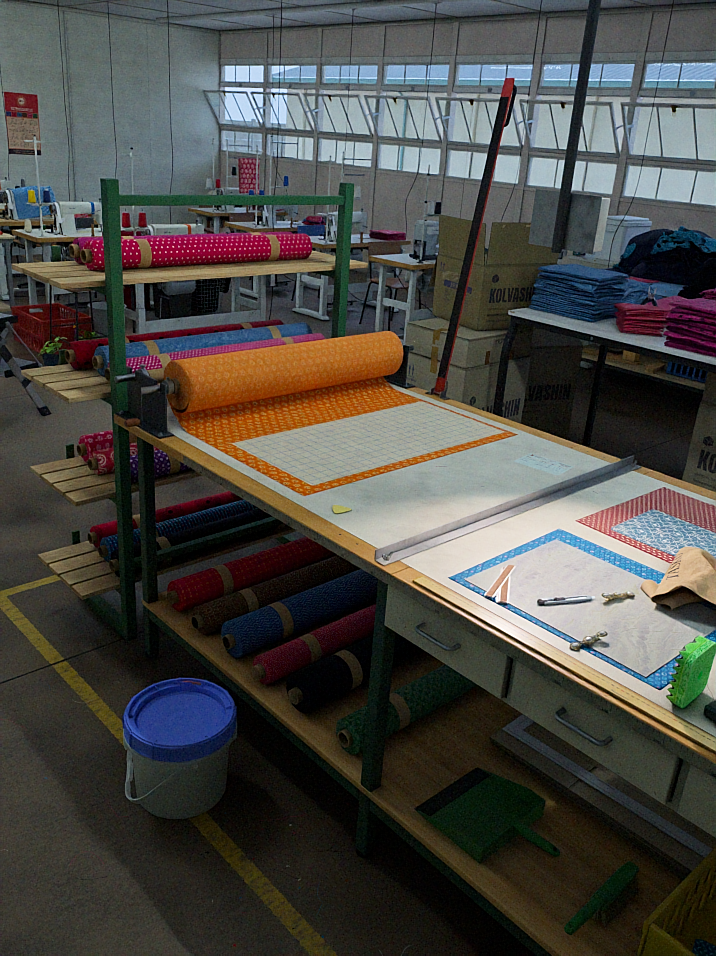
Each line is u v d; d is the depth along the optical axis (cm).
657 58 785.7
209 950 196.2
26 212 831.8
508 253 452.8
